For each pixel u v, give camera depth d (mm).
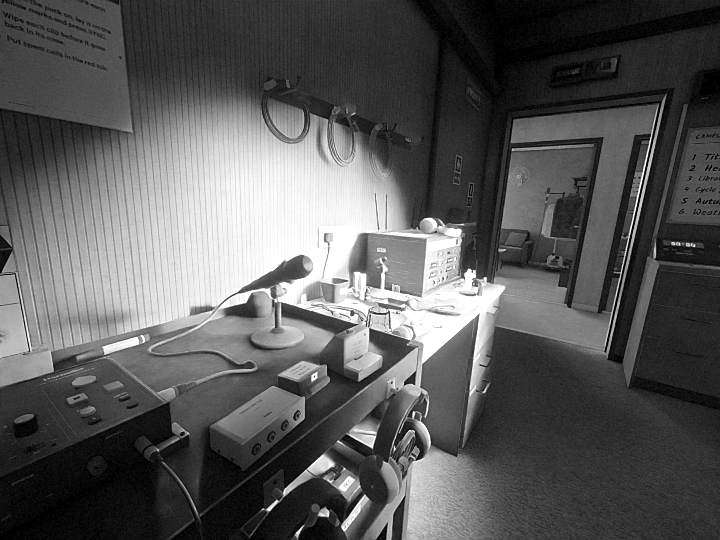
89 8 634
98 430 355
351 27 1259
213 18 832
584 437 1746
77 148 655
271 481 372
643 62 2332
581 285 4080
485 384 1790
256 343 713
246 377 593
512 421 1853
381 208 1651
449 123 2200
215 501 347
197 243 890
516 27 2744
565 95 2620
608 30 2371
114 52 676
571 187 6962
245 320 877
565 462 1563
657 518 1292
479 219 3150
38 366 551
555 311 4006
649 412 1998
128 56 700
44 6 584
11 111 575
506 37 2797
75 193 663
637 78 2362
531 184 7387
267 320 884
